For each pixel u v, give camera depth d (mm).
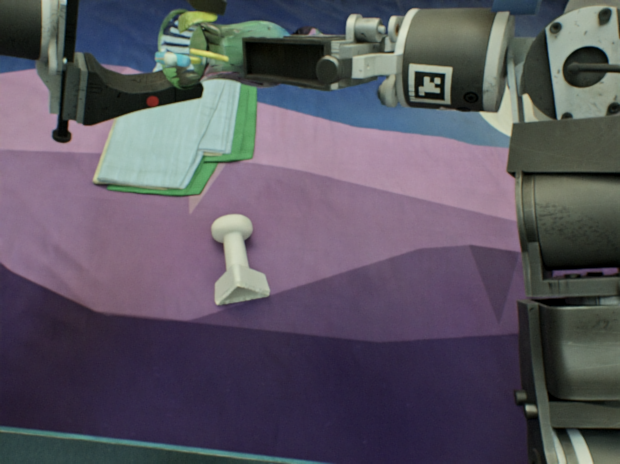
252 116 722
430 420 530
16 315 581
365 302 592
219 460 1238
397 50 279
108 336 570
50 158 687
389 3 844
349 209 652
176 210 649
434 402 538
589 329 228
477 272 611
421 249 625
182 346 565
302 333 573
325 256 620
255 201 657
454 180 675
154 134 682
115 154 665
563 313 230
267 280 604
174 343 567
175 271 609
